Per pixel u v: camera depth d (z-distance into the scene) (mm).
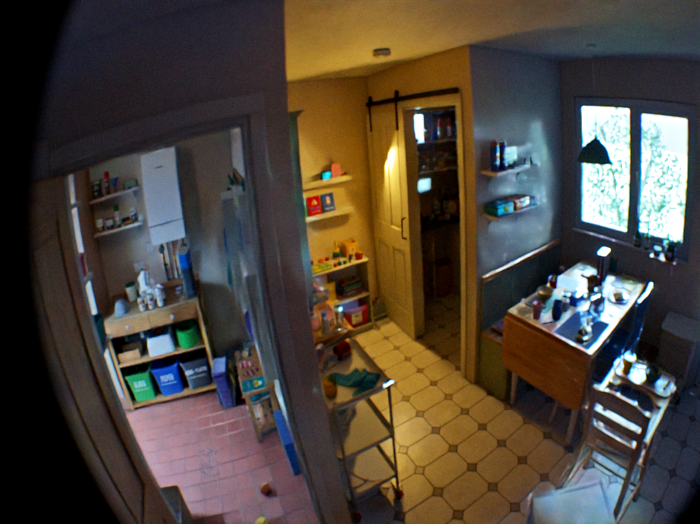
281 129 1211
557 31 1861
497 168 2544
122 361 2387
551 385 2133
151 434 2225
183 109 989
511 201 2662
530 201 3046
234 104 1090
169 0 805
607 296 2417
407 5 1453
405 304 3814
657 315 2421
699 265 1985
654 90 2201
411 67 3129
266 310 1302
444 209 4425
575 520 918
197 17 967
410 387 3050
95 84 778
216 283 3328
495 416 2567
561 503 1014
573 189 3210
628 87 2440
